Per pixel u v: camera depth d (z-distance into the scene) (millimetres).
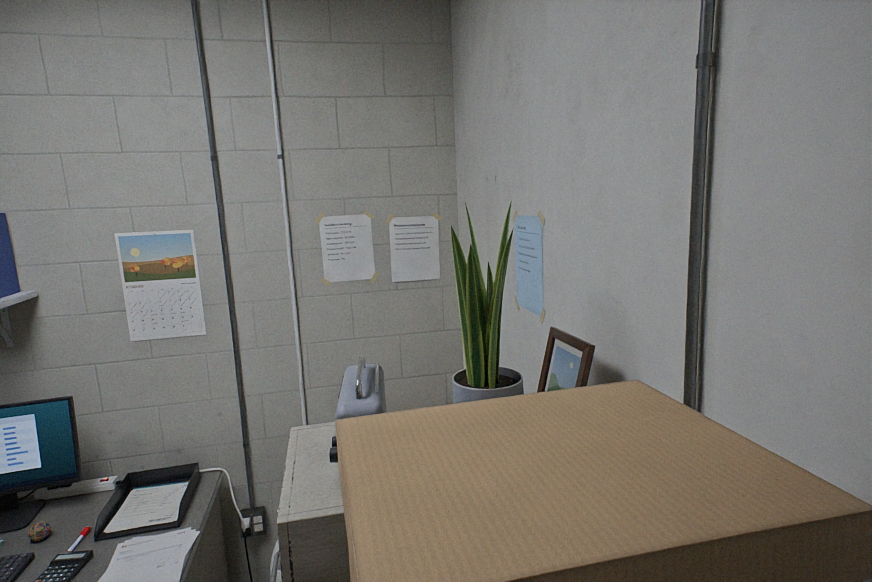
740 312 789
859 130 603
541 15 1381
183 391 2286
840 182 627
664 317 966
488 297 1139
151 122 2101
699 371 886
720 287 824
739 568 410
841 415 649
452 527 425
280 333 2326
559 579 375
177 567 1691
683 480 479
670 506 442
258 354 2322
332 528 911
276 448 2404
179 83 2099
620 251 1092
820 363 670
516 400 673
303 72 2178
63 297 2140
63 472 2011
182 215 2175
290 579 911
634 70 1001
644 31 964
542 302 1510
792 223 692
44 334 2148
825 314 658
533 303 1576
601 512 436
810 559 425
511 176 1682
